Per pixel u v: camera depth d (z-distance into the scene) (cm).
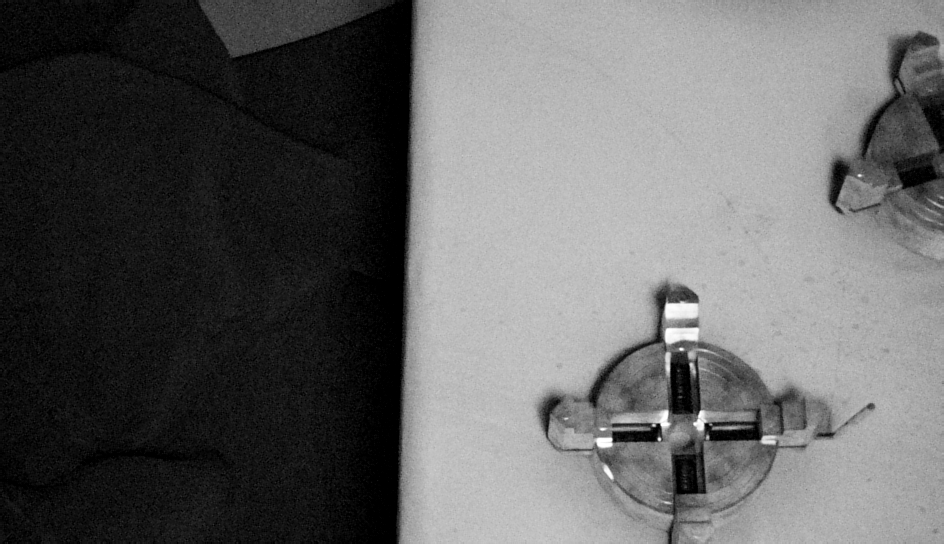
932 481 70.1
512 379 71.7
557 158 75.3
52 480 92.8
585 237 74.0
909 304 72.9
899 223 72.6
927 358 72.0
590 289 73.2
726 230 74.1
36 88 92.6
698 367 69.5
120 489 89.8
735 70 76.8
